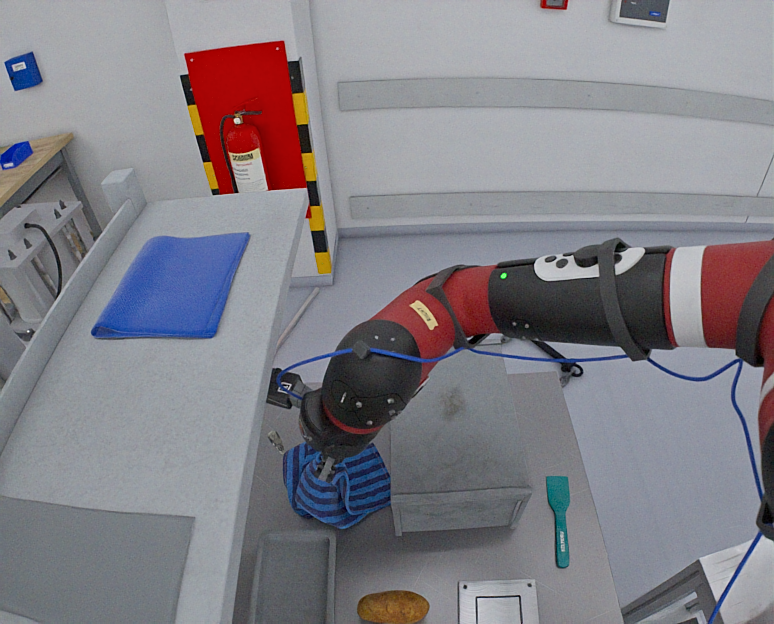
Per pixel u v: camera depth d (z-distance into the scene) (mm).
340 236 2893
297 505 756
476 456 683
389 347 451
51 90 2090
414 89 2257
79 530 299
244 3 1565
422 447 698
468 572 692
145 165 2472
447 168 2599
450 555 714
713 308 326
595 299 395
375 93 2265
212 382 409
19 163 1989
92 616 252
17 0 1719
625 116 2377
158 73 2116
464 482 653
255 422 386
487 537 734
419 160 2560
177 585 275
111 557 286
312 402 532
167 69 2108
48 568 273
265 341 445
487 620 621
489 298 485
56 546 287
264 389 419
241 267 529
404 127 2421
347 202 2730
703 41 2054
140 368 421
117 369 420
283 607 650
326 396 492
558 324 430
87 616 252
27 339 1762
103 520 307
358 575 692
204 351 436
